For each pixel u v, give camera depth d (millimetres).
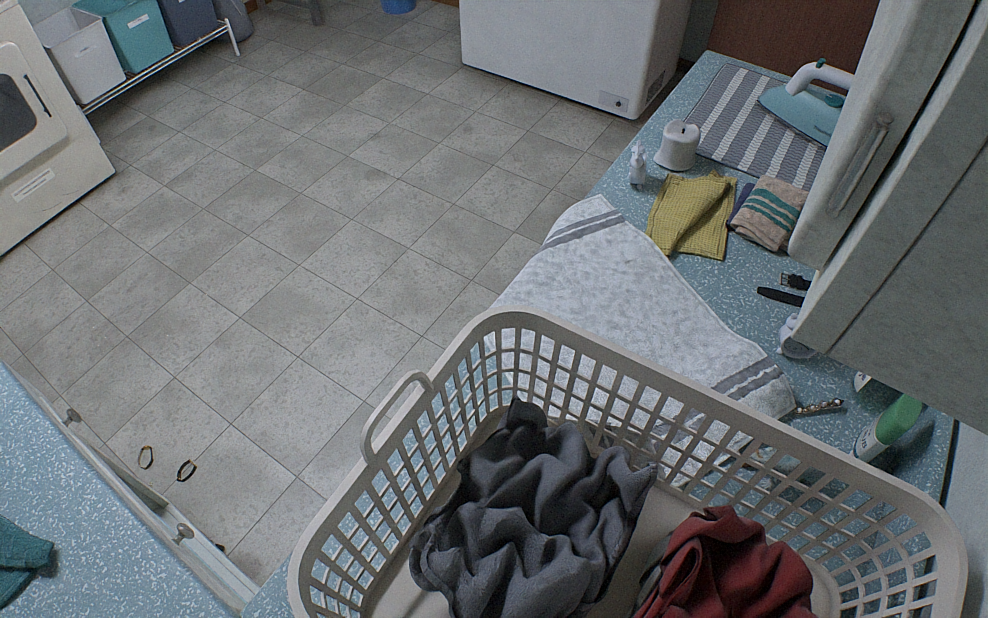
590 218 980
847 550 632
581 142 2576
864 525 648
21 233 2275
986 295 184
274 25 3445
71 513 689
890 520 493
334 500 479
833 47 2258
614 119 2680
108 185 2526
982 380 206
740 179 1045
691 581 466
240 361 1899
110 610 616
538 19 2521
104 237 2308
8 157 2066
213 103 2908
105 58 2596
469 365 620
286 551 1510
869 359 236
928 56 167
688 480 693
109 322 2023
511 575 497
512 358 813
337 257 2182
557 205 2321
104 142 2749
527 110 2747
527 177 2437
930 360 217
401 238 2234
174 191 2471
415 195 2389
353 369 1865
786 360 799
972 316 193
